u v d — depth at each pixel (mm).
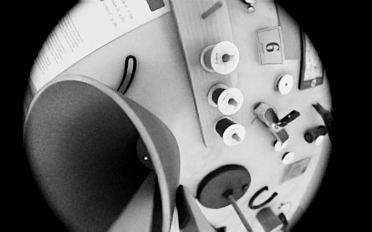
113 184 179
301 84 303
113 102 132
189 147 320
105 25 194
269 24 240
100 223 128
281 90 291
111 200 159
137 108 78
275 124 292
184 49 216
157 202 151
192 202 72
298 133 384
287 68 287
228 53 187
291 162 437
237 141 235
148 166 230
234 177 362
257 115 306
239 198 415
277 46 224
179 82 255
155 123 90
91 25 189
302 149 423
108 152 192
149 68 235
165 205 60
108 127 178
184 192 83
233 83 256
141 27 207
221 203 400
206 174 367
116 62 221
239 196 408
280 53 226
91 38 197
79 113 132
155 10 199
